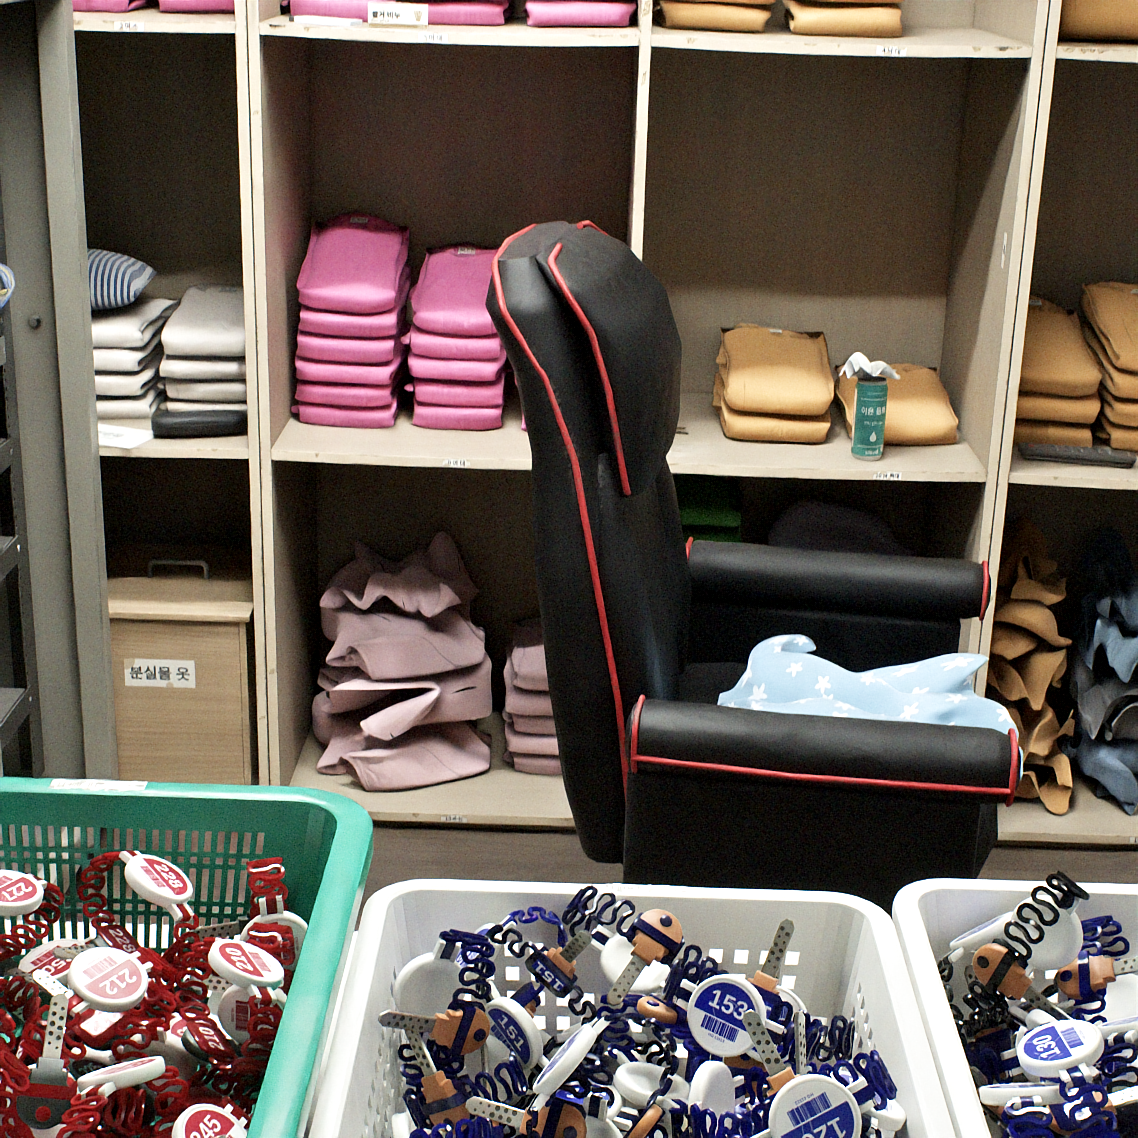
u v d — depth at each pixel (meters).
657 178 3.307
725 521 3.265
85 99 3.275
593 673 2.262
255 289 2.915
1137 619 3.227
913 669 2.599
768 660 2.548
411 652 3.252
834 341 3.401
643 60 2.781
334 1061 0.872
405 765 3.275
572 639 2.252
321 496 3.515
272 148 2.920
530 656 3.371
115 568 3.315
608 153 3.293
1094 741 3.327
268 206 2.900
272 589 3.072
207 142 3.297
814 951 1.033
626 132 3.281
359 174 3.312
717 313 3.386
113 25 2.776
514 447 3.060
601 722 2.284
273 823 1.072
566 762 2.336
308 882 1.072
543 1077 0.869
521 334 2.181
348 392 3.113
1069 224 3.323
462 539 3.540
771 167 3.297
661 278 3.366
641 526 2.394
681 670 2.678
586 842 2.397
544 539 2.237
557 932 1.032
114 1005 0.922
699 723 2.166
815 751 2.141
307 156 3.276
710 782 2.200
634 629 2.249
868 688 2.498
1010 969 0.962
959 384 3.232
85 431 2.908
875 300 3.374
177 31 2.778
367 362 3.096
